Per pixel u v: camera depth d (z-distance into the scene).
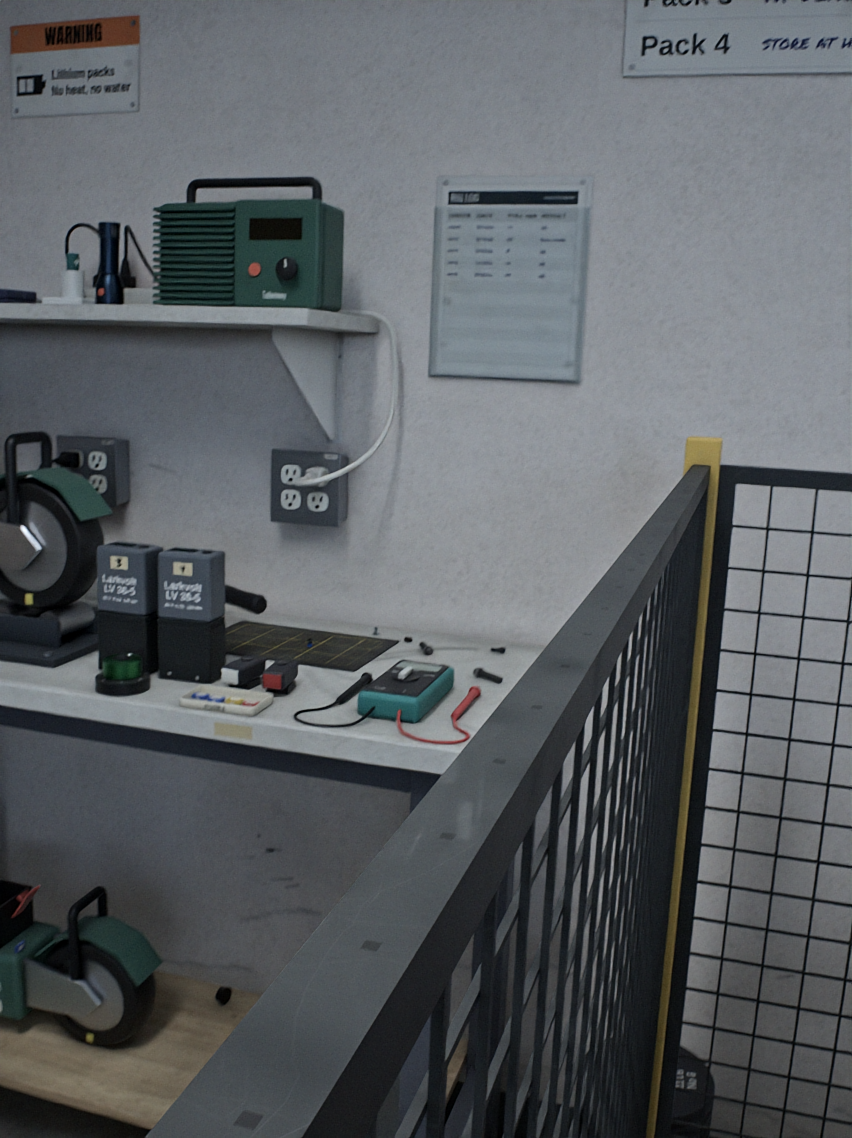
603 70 1.496
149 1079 1.624
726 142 1.466
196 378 1.763
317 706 1.328
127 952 1.651
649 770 0.844
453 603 1.699
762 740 1.593
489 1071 0.343
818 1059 1.651
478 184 1.570
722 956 1.345
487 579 1.676
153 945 1.990
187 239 1.511
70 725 1.409
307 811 1.842
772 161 1.453
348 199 1.636
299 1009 0.175
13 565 1.491
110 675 1.340
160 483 1.816
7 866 2.061
